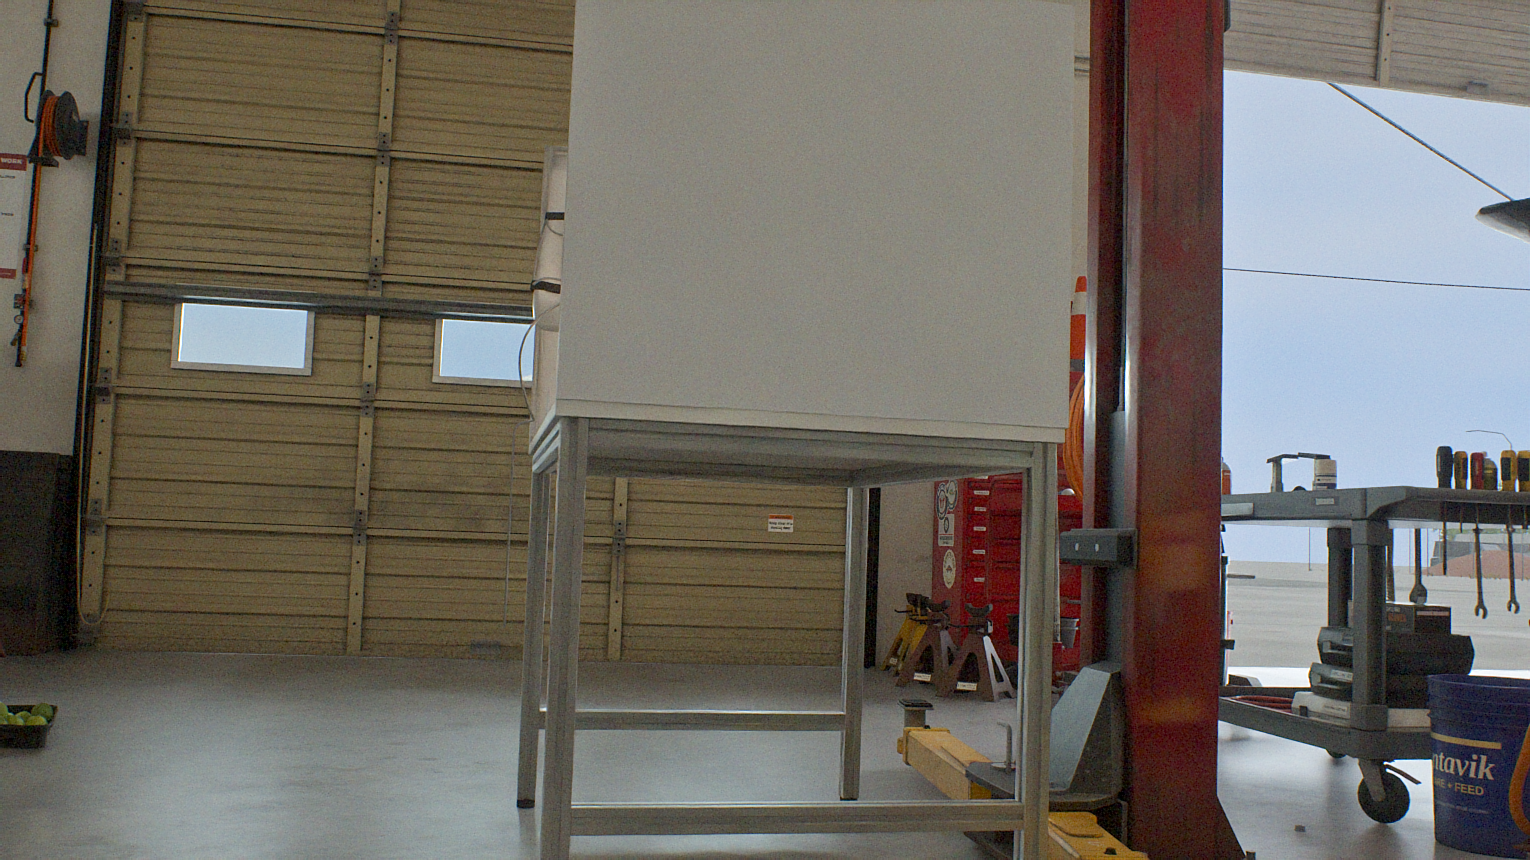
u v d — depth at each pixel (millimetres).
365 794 3067
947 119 2152
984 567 6348
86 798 2880
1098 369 2854
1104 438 2846
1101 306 2866
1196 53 2725
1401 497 3040
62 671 5163
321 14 6445
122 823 2663
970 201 2150
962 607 6314
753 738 4175
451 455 6412
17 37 6187
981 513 6364
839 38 2122
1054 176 2185
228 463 6216
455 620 6357
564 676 1985
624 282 2020
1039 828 2119
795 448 2076
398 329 6408
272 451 6258
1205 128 2716
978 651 5497
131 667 5408
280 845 2545
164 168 6258
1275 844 2873
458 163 6517
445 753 3674
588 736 4087
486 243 6500
